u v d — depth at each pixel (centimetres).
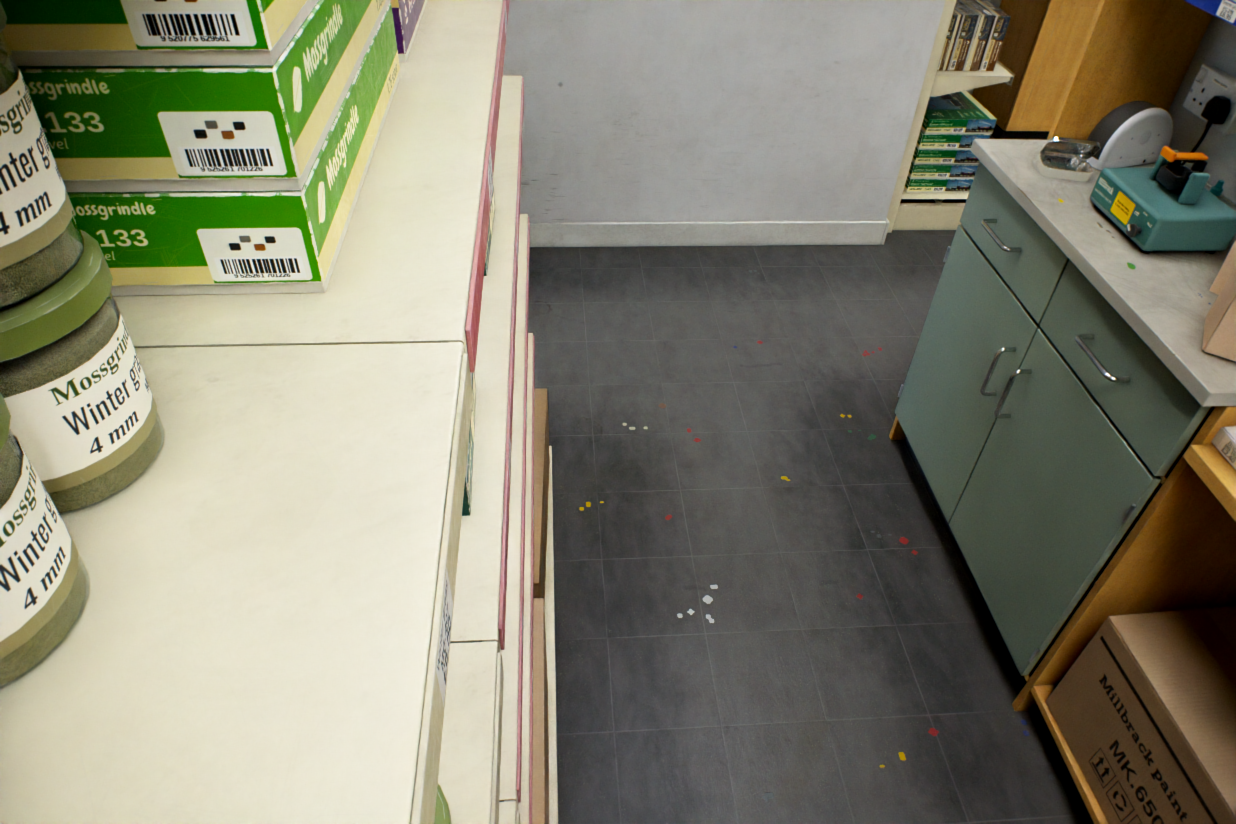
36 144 27.6
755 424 242.8
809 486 224.6
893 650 186.9
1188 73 172.1
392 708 27.9
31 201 27.4
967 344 189.4
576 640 186.4
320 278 45.6
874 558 206.6
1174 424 125.9
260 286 45.8
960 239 191.5
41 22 36.0
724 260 311.3
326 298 46.0
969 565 190.8
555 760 151.2
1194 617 146.5
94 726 27.0
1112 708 146.2
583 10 260.0
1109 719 147.1
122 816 24.9
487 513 71.5
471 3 88.5
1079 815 160.1
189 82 38.1
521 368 131.3
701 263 309.2
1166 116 166.2
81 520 33.6
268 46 37.3
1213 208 142.6
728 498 220.4
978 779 165.0
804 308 288.9
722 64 274.2
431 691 28.5
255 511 34.2
